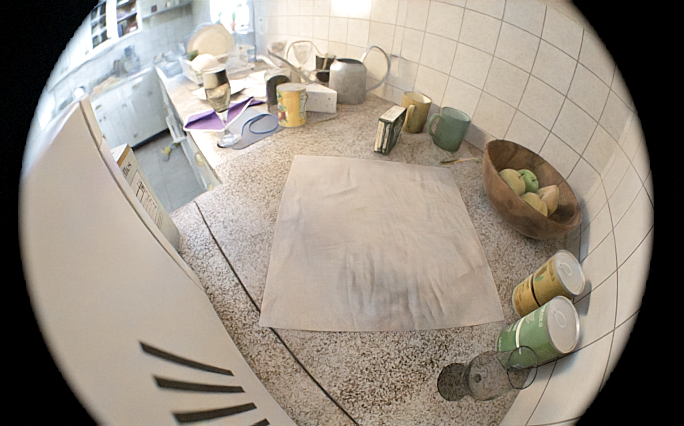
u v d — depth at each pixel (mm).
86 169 74
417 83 641
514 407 175
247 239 354
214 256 329
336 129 590
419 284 317
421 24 507
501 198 352
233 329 261
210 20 1499
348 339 265
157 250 162
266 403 161
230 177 448
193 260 320
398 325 277
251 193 421
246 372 188
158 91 1883
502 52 391
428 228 387
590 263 229
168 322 104
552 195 344
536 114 408
